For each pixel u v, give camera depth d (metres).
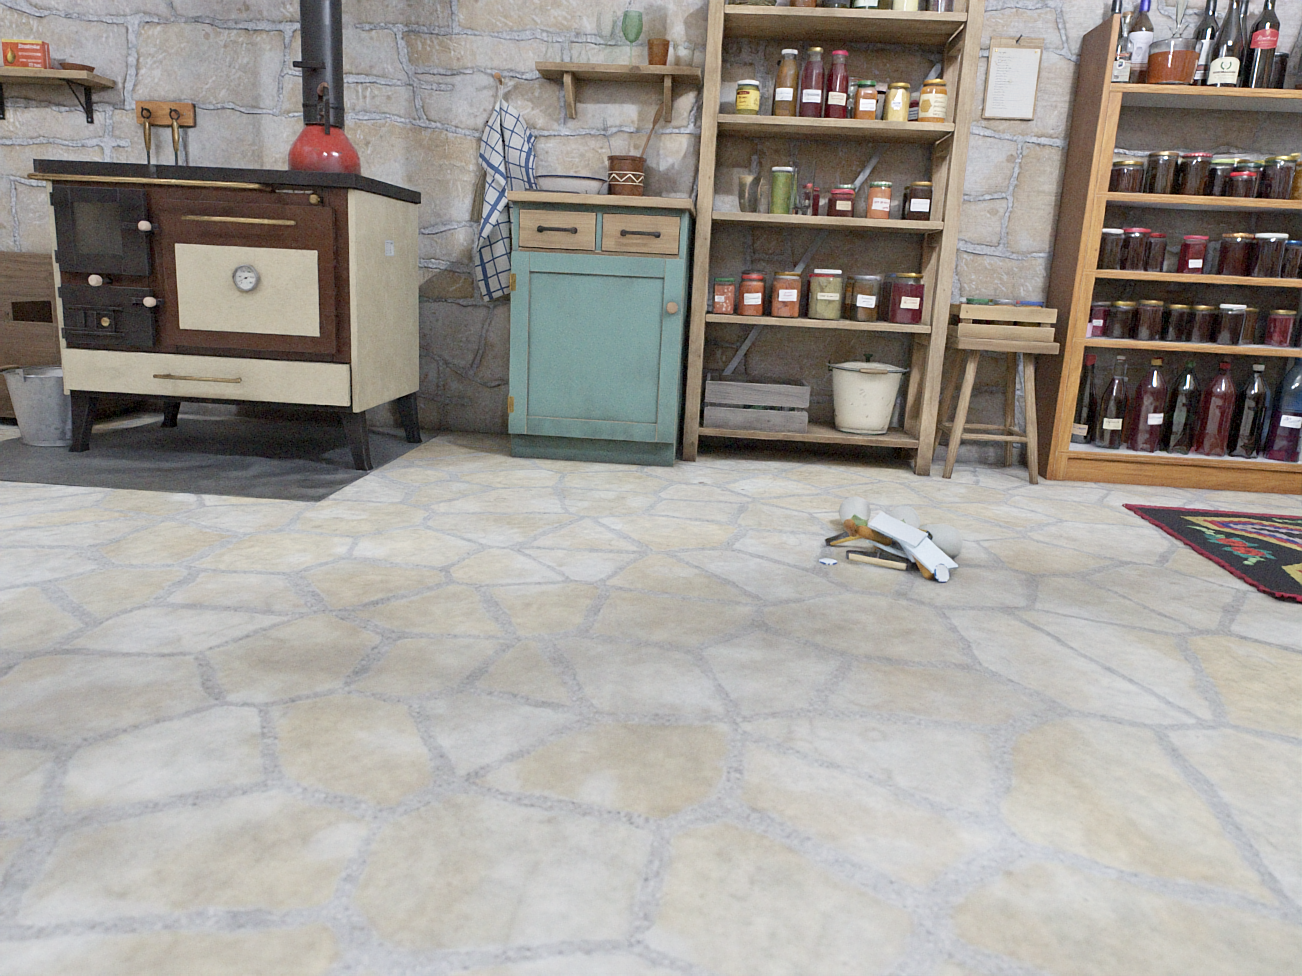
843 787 1.105
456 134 3.148
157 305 2.540
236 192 2.468
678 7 3.011
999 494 2.757
